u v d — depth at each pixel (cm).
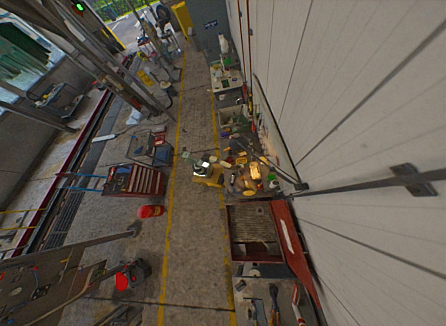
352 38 26.2
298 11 41.1
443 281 20.6
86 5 660.3
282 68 62.4
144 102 373.7
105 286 225.8
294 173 73.0
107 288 223.6
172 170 308.8
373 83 24.2
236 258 138.1
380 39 21.7
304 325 87.9
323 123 41.2
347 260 45.0
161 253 229.8
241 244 150.6
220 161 137.3
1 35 227.4
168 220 254.6
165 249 231.3
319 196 54.5
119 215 285.0
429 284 22.6
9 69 279.1
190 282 201.1
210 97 406.5
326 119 39.4
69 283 163.4
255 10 83.0
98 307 213.6
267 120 104.8
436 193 19.2
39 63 271.9
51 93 509.9
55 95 496.0
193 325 178.2
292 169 74.3
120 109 503.4
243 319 110.8
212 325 174.0
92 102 589.5
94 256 255.1
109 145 410.9
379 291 34.0
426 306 23.8
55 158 446.8
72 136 489.5
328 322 78.7
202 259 211.5
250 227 156.5
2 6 163.7
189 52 600.4
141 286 213.5
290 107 63.3
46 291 141.7
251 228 155.7
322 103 39.6
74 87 618.3
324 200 51.2
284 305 109.1
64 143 479.2
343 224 42.7
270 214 158.5
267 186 118.7
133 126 426.8
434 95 17.2
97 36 785.7
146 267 217.3
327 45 32.8
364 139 28.6
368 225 32.7
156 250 234.0
